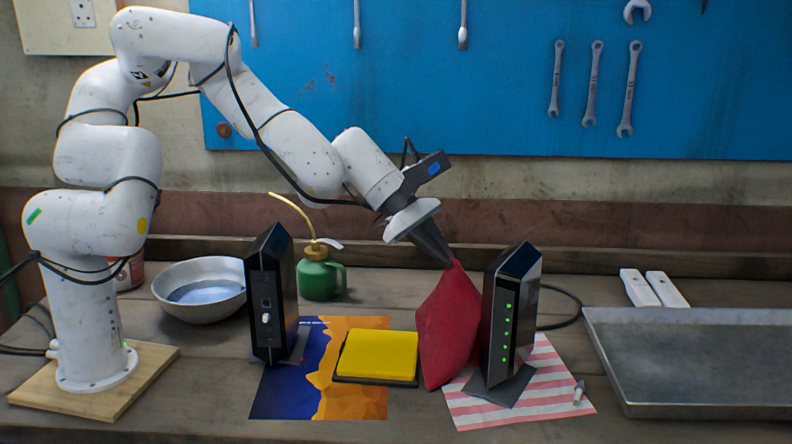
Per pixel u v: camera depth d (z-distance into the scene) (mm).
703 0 1182
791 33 1211
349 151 1071
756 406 973
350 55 1287
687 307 1228
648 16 1203
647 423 987
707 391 1053
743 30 1215
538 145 1328
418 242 1061
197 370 1110
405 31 1262
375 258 1443
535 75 1275
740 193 1354
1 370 1112
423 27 1256
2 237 1508
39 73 1367
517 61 1268
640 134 1304
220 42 1018
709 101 1269
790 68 1235
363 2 1247
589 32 1237
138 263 1363
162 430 977
